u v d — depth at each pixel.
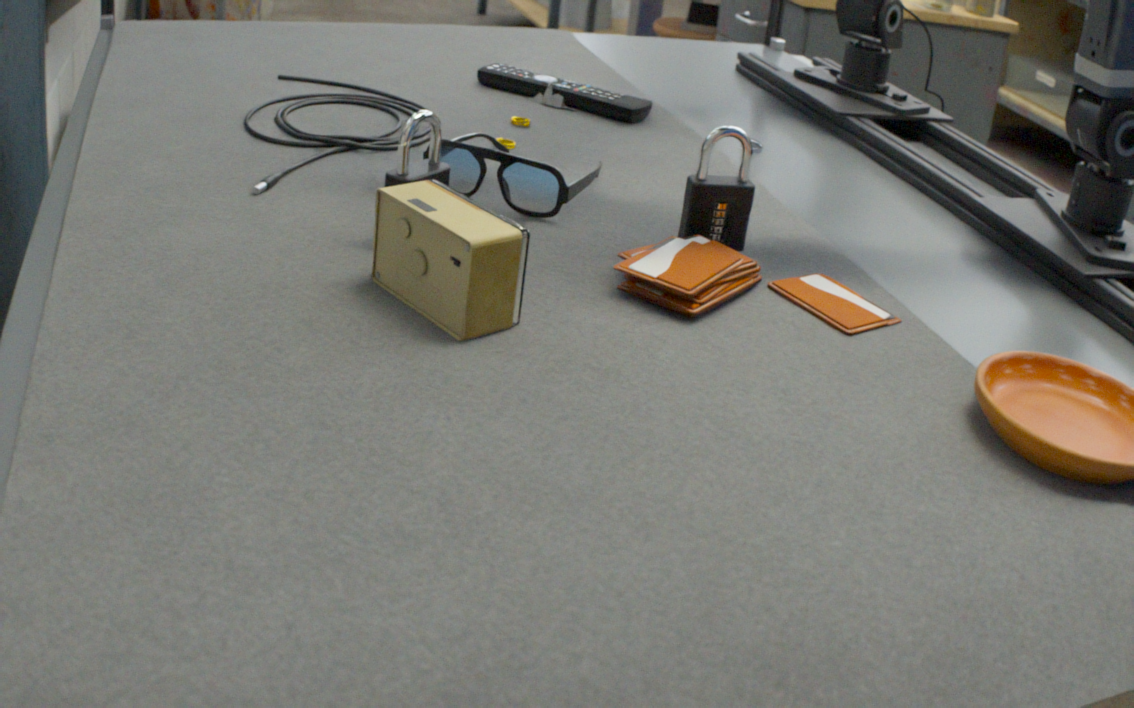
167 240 0.895
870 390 0.764
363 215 0.978
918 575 0.570
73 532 0.552
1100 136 0.954
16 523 0.552
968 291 0.953
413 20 5.336
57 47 2.178
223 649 0.486
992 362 0.758
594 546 0.585
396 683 0.480
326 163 1.093
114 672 0.463
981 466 0.680
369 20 5.261
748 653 0.514
